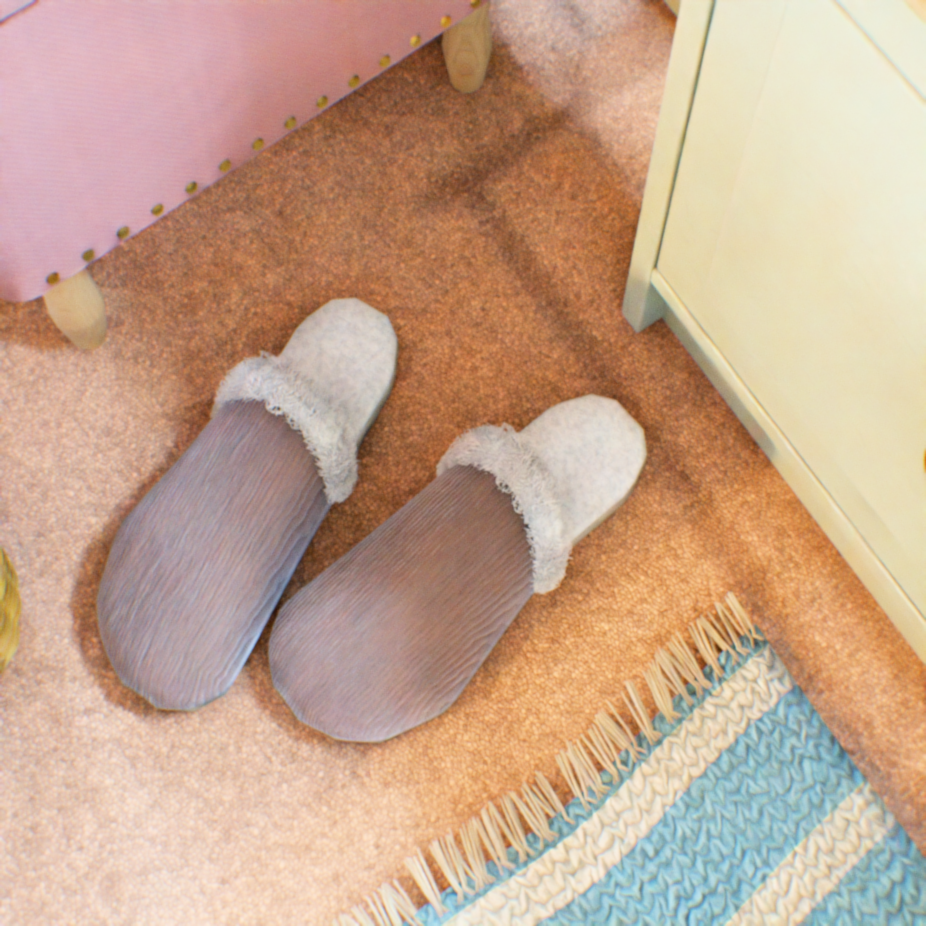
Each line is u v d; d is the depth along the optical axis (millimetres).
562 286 894
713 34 628
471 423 857
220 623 764
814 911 738
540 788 773
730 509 837
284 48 738
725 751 770
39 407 860
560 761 772
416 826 765
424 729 785
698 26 636
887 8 514
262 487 774
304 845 760
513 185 923
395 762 778
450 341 879
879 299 609
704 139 682
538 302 890
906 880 744
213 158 766
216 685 769
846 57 545
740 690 783
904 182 552
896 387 633
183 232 908
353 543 827
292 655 763
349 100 949
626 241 907
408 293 892
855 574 821
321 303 889
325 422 783
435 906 737
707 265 746
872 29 528
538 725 786
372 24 773
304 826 764
